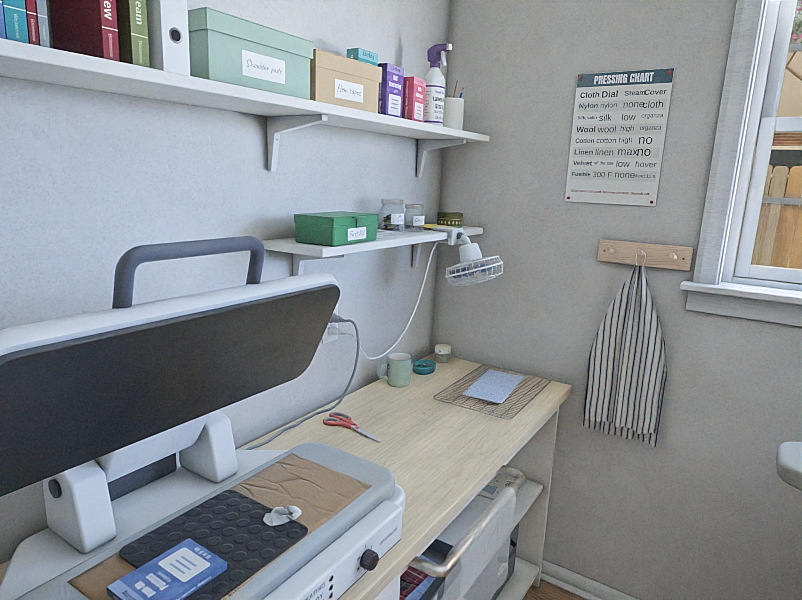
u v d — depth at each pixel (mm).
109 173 1030
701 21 1546
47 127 931
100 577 788
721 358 1652
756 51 1488
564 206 1839
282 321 1000
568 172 1809
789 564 1640
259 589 787
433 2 1856
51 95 929
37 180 930
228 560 826
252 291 914
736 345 1625
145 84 887
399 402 1684
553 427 1906
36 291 955
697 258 1630
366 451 1378
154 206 1117
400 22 1718
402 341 2023
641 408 1741
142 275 1117
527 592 2017
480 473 1295
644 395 1727
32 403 671
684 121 1608
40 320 968
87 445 793
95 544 890
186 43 908
